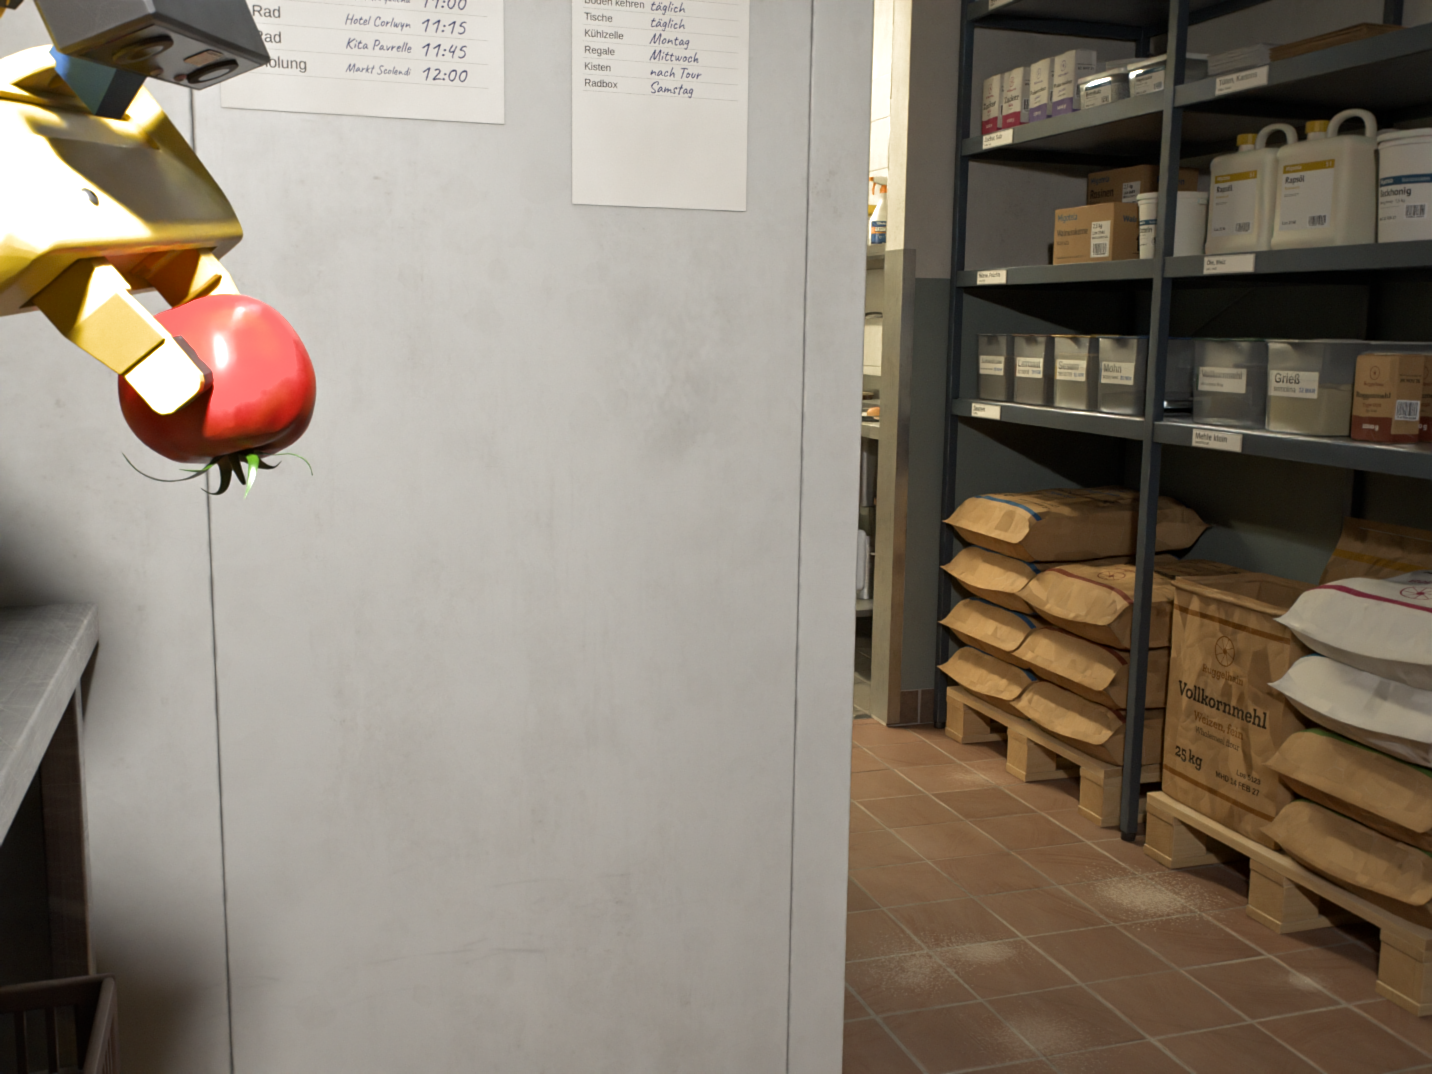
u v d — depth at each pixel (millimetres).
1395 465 2450
